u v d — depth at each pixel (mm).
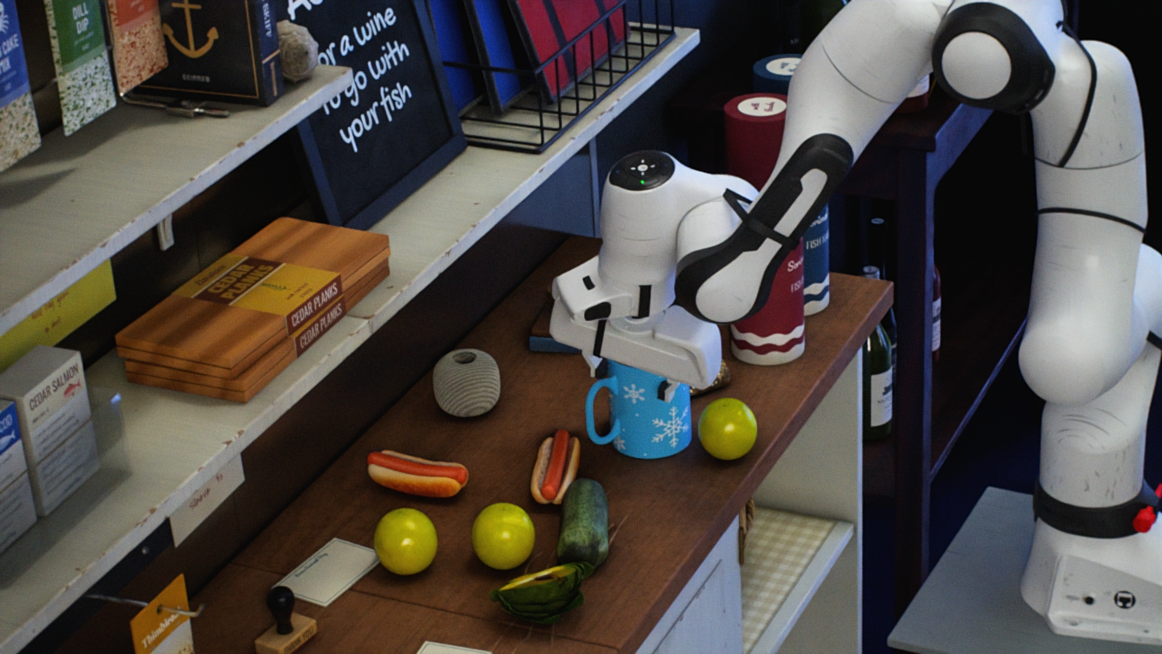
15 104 1972
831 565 3246
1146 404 2458
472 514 2667
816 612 3416
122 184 2068
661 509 2654
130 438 2172
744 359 2952
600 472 2734
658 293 2574
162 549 2089
